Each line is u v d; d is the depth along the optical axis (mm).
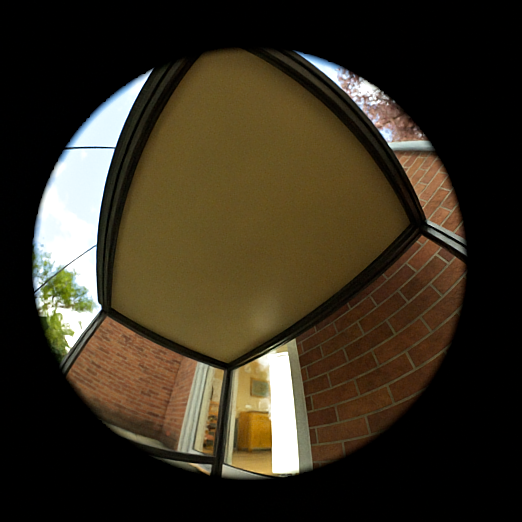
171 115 285
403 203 356
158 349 2690
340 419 395
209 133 317
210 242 480
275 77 234
